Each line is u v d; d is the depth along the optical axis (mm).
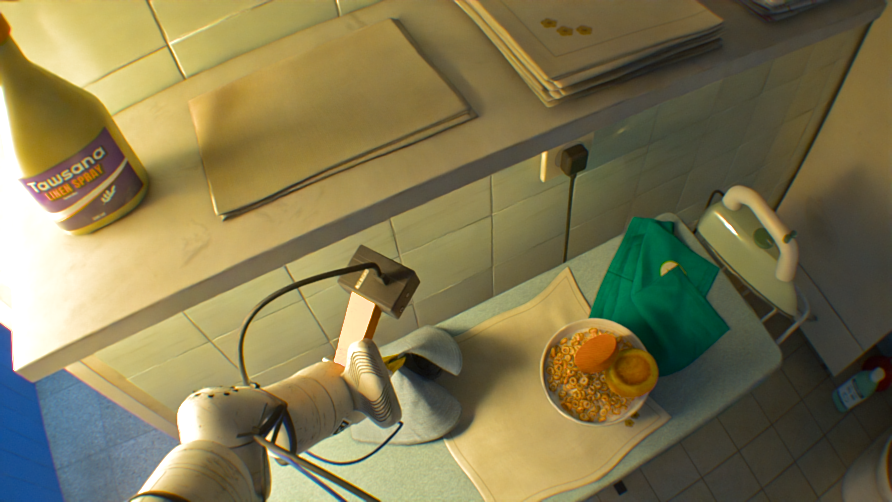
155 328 714
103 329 338
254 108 434
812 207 1404
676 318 892
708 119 963
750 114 1028
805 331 1610
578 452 796
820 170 1321
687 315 894
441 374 882
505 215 896
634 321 901
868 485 1276
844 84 1121
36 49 376
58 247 378
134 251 369
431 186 386
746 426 1582
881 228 1171
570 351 829
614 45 415
